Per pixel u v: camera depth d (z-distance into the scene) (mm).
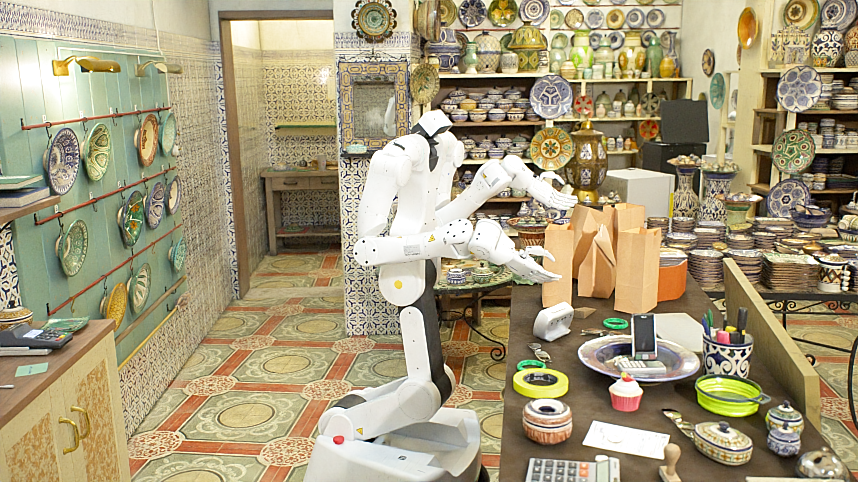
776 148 5009
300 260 6670
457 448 2673
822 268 3174
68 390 2064
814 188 5175
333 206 7264
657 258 2171
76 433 2016
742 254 3295
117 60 3306
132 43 3553
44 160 2578
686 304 2234
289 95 7000
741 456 1300
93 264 2998
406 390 2478
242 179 5956
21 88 2459
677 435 1428
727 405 1494
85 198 2936
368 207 2147
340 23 4284
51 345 2074
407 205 2380
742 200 5076
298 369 4178
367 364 4238
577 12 10254
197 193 4626
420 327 2444
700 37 9758
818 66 4974
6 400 1787
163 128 3720
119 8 3417
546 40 5150
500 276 3964
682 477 1279
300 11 5072
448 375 2584
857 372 4033
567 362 1797
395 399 2503
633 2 10301
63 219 2741
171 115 3826
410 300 2398
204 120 4834
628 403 1526
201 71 4787
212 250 4961
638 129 10713
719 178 5521
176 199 3981
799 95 4948
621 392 1527
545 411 1462
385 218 2175
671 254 3300
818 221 3805
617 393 1529
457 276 3771
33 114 2534
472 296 4990
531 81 5260
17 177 2171
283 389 3912
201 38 4837
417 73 4345
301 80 6974
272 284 5907
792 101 4956
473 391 3856
